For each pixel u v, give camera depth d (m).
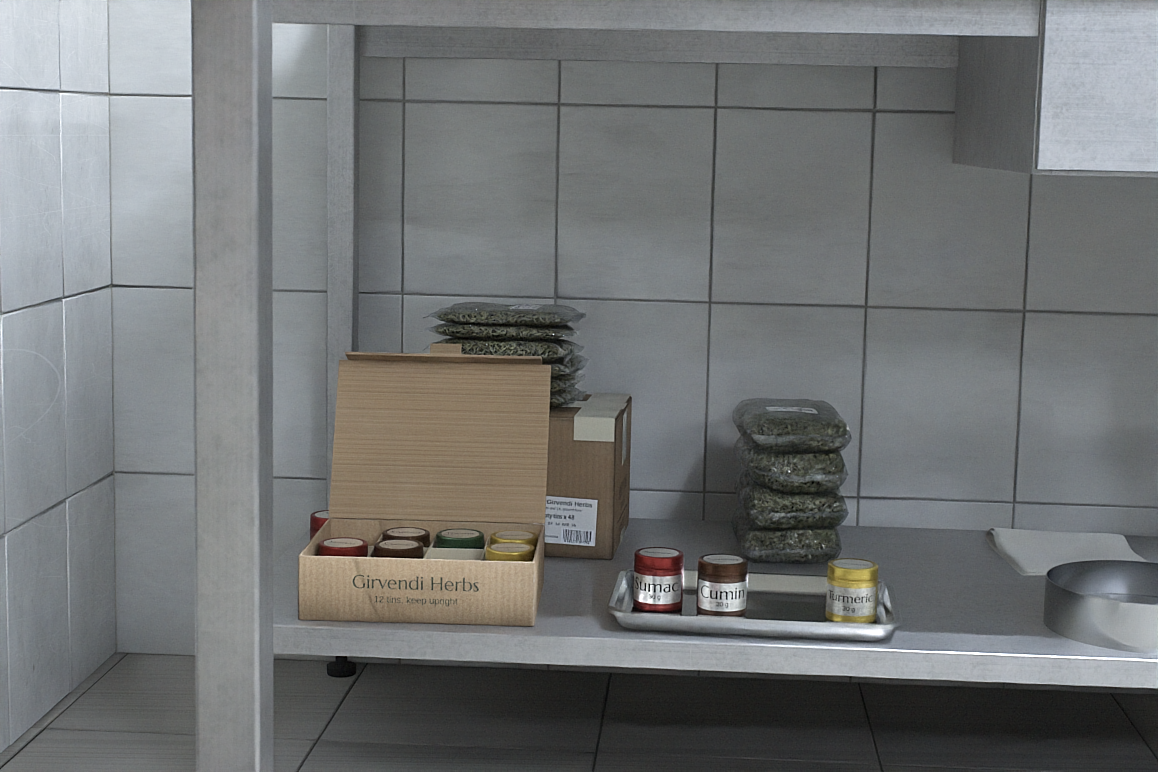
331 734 2.204
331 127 2.335
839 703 2.366
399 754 2.140
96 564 2.423
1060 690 2.436
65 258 2.270
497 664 2.483
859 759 2.156
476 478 2.070
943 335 2.384
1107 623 1.846
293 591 2.005
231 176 0.965
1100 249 2.356
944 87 2.342
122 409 2.471
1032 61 1.772
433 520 2.059
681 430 2.424
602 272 2.403
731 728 2.259
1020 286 2.369
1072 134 1.729
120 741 2.165
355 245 2.363
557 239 2.404
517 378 2.098
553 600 1.990
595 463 2.167
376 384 2.100
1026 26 1.739
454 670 2.475
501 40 2.338
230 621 0.997
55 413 2.252
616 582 1.985
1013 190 2.353
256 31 0.955
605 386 2.422
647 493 2.438
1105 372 2.376
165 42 2.402
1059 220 2.354
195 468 0.988
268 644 1.020
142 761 2.099
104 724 2.223
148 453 2.477
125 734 2.191
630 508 2.442
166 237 2.436
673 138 2.374
